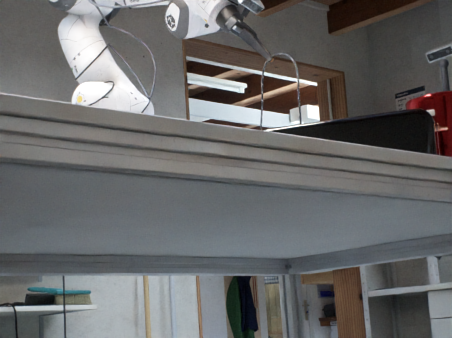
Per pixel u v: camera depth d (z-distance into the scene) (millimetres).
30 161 1069
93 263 2530
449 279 5402
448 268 5412
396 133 1945
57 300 3814
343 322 5580
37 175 1405
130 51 4646
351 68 5798
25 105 1060
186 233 2202
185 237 2277
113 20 4608
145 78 4680
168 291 4546
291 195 1749
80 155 1109
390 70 5809
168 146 1200
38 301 3830
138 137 1171
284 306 3001
